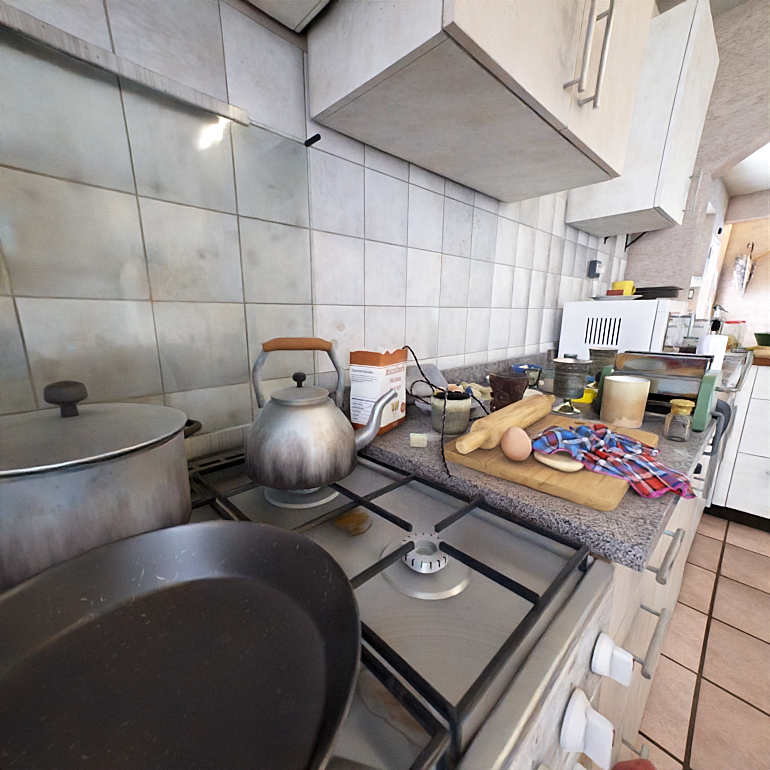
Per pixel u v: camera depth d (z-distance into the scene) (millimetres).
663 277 2204
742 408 1930
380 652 281
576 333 1584
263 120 649
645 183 1378
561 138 776
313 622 286
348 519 507
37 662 261
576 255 1736
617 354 866
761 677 1223
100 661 259
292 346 537
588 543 431
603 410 820
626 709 723
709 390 746
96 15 492
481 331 1263
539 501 485
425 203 967
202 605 304
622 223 1602
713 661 1263
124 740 214
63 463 298
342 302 831
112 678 247
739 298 5603
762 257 5399
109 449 322
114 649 267
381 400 566
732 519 2075
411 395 884
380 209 864
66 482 305
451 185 1028
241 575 333
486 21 516
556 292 1648
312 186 733
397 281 941
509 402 880
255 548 335
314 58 665
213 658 259
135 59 522
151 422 378
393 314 951
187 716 224
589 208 1512
